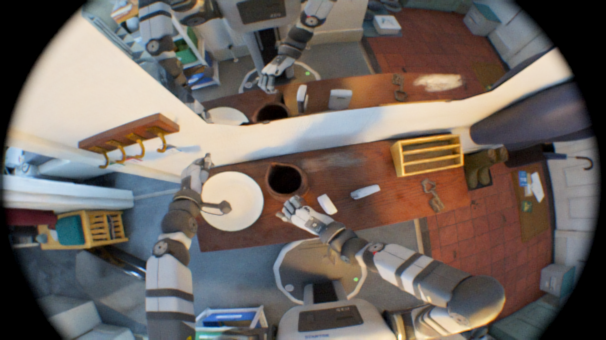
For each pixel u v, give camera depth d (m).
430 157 0.862
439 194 0.854
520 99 0.524
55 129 0.290
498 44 0.238
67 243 1.165
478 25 0.201
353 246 0.518
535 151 1.262
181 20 0.166
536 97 0.437
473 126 0.788
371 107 0.501
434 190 0.845
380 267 0.427
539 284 1.525
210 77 0.283
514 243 1.592
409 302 1.579
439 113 0.631
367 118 0.613
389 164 0.871
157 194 1.710
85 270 1.316
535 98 0.439
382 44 0.259
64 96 0.221
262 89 0.348
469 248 1.608
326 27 0.219
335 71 0.323
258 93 0.358
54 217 1.083
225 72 0.279
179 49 0.209
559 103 0.359
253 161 0.884
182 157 0.682
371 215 0.853
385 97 0.444
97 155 0.471
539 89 0.435
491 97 0.510
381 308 1.582
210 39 0.207
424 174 0.864
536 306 1.353
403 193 0.858
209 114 0.400
